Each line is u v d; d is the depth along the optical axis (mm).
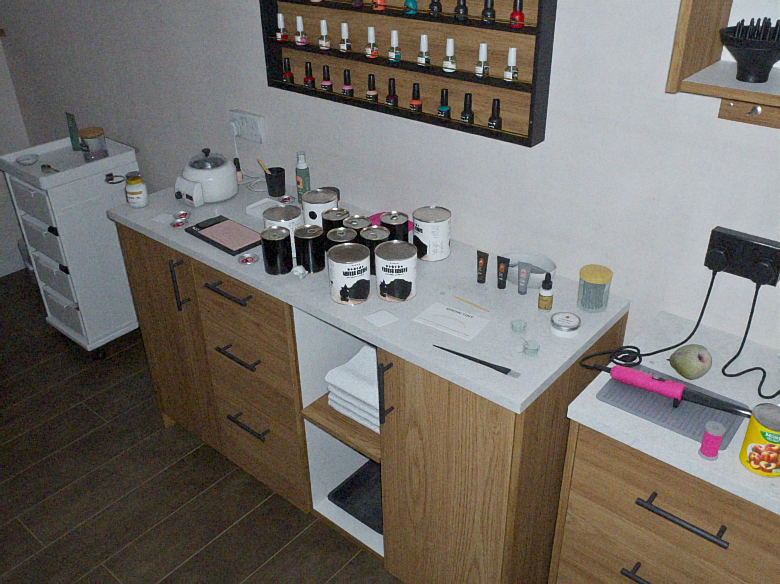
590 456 1446
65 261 2830
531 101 1632
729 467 1254
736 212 1494
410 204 2095
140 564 2189
